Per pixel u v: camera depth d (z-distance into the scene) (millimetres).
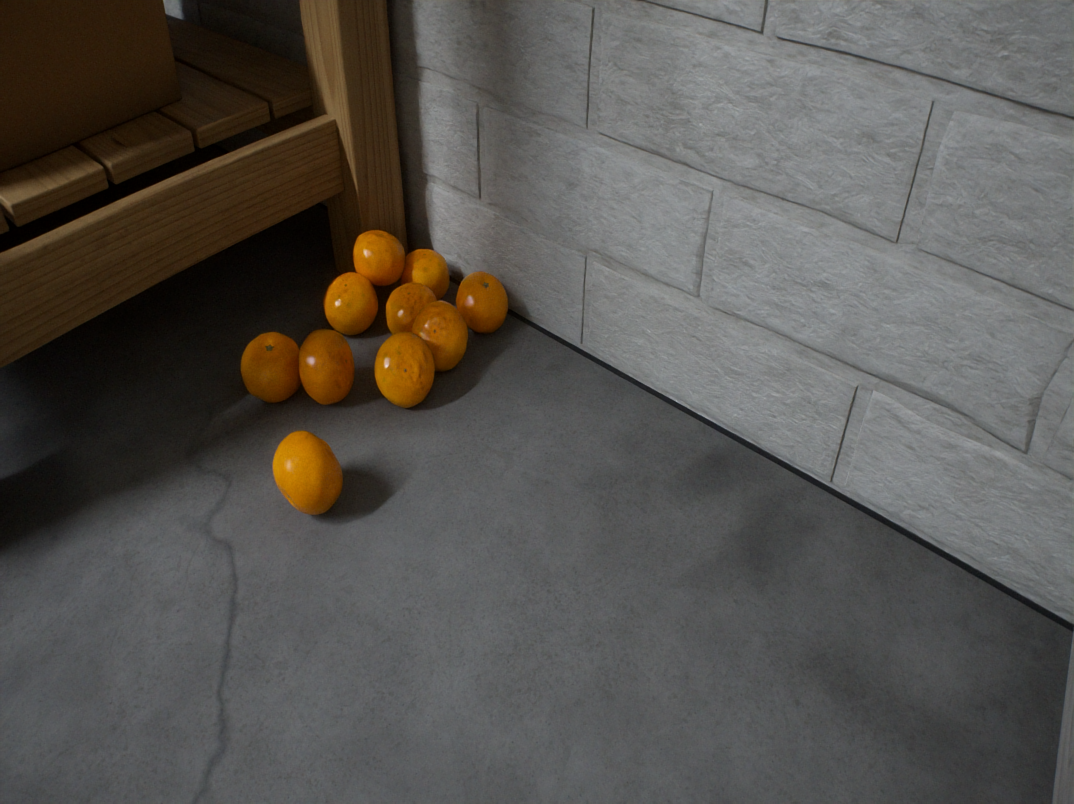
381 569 587
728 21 563
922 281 540
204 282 891
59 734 479
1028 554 560
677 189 649
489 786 466
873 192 539
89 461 666
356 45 760
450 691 512
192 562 587
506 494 648
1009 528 563
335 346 704
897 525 633
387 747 483
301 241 970
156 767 466
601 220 717
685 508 641
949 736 493
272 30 965
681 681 522
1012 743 489
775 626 557
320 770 471
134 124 728
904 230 538
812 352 626
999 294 510
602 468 674
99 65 691
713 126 604
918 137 504
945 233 516
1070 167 450
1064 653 541
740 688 519
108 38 691
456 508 635
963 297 524
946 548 611
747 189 609
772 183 589
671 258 680
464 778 469
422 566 589
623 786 468
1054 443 517
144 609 553
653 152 652
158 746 477
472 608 562
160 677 513
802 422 654
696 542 614
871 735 495
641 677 523
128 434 693
